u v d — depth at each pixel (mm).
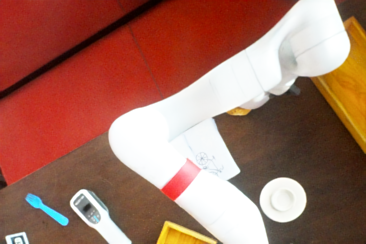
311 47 476
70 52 1382
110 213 1042
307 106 932
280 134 946
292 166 939
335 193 918
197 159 986
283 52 558
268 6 1225
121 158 598
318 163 926
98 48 1355
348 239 911
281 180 855
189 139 985
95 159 1053
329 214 920
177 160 578
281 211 854
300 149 935
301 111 935
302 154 934
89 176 1056
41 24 1099
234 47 1248
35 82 1411
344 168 913
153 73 1310
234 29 1248
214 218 598
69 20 1136
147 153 576
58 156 1384
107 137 1045
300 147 935
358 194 907
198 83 562
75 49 1378
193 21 1278
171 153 575
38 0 1009
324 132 924
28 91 1414
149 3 1315
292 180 850
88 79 1359
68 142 1376
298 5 468
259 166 957
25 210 1099
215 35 1261
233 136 971
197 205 598
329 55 470
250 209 606
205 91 547
